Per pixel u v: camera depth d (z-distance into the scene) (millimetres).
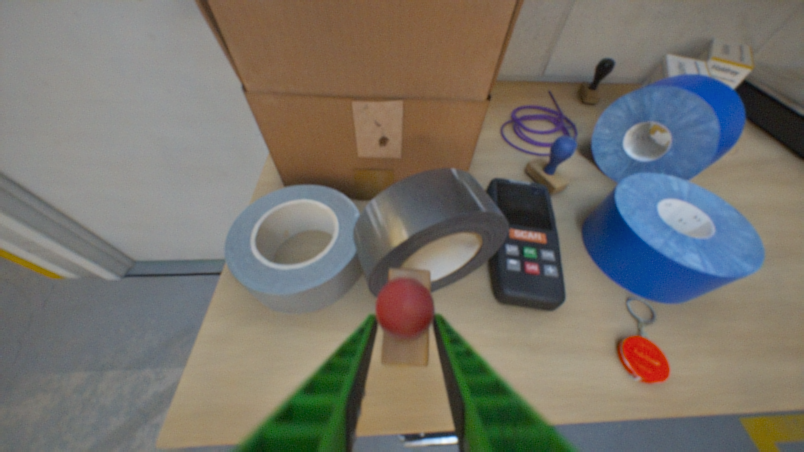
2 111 678
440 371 247
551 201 349
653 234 269
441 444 291
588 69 587
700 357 264
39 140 746
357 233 228
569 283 305
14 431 892
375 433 219
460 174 220
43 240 956
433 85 244
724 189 410
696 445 948
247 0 193
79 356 1029
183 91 660
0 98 652
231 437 213
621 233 283
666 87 321
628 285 298
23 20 536
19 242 981
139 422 920
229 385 234
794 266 332
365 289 291
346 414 71
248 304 276
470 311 281
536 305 273
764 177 431
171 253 1228
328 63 228
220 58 606
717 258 255
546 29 523
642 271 278
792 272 327
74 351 1038
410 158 310
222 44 221
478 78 239
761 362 264
